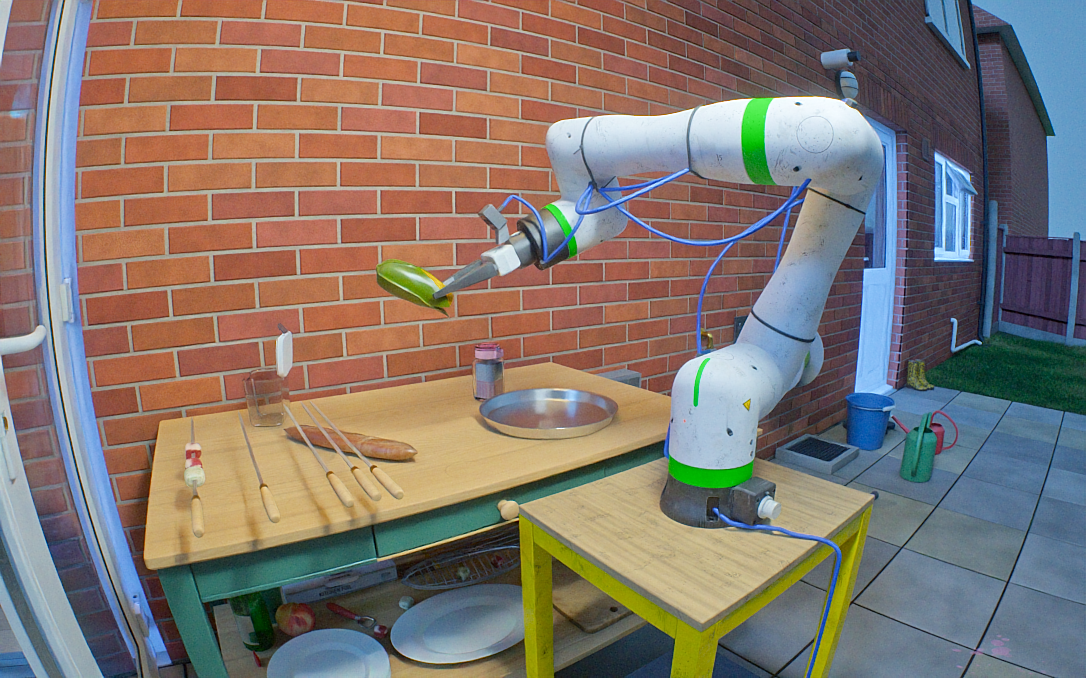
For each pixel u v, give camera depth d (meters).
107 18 0.895
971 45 5.154
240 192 1.196
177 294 1.129
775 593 0.671
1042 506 1.865
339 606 1.186
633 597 0.667
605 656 1.384
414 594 1.305
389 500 0.802
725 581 0.647
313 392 1.373
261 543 0.658
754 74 2.324
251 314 1.250
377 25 1.324
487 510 0.900
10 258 0.575
